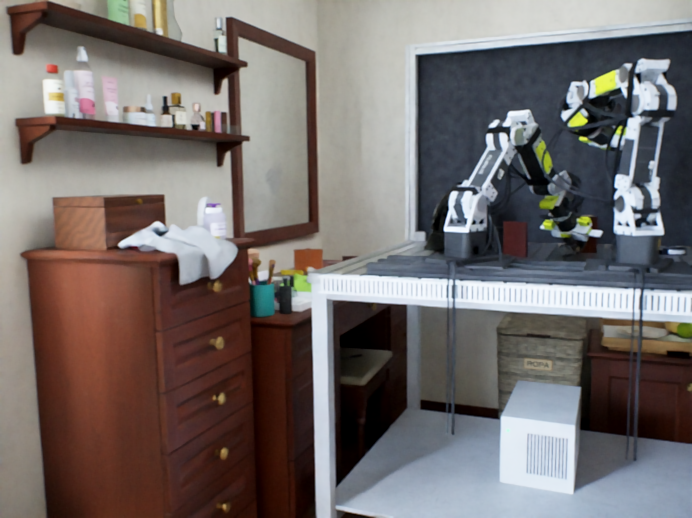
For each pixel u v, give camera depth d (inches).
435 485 77.63
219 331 67.64
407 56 97.22
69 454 64.61
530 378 101.10
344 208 126.43
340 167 125.67
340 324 87.49
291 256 117.20
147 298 58.47
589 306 57.08
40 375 64.75
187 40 86.37
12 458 62.98
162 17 74.59
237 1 97.42
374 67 120.61
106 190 73.45
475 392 121.13
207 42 90.63
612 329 105.22
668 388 93.56
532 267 63.12
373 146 122.61
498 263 63.07
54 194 66.58
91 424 62.98
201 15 89.08
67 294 62.04
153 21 74.72
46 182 65.58
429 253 84.05
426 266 63.20
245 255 71.45
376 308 101.07
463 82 96.47
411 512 71.48
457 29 114.07
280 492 76.86
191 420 63.50
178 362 61.28
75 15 61.67
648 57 86.71
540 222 94.60
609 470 80.89
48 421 65.14
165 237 63.78
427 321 122.93
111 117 69.93
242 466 72.52
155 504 61.18
